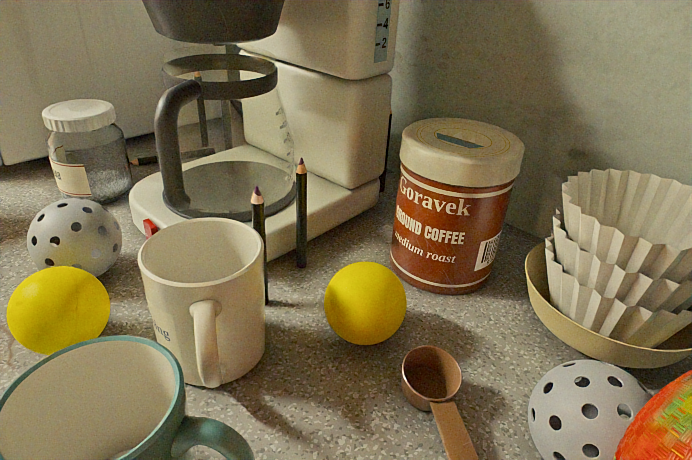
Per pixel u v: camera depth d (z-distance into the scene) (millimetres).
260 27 400
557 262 398
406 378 352
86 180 532
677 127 413
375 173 540
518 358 385
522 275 479
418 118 612
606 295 347
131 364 262
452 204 398
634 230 409
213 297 301
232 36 389
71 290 340
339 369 366
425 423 330
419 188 408
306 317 413
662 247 308
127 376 267
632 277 324
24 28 552
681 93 403
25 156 607
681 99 404
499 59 508
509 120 523
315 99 502
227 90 410
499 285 463
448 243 418
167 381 257
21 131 592
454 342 396
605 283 342
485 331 409
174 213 470
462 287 445
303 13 464
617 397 266
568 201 360
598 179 402
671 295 325
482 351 389
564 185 372
